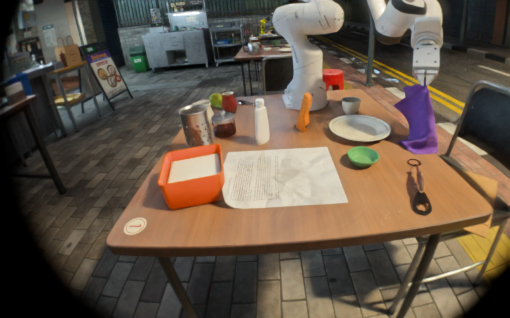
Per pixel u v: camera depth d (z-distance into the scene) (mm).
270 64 1660
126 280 1029
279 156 643
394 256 1093
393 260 1074
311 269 1075
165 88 4183
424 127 620
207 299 961
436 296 877
